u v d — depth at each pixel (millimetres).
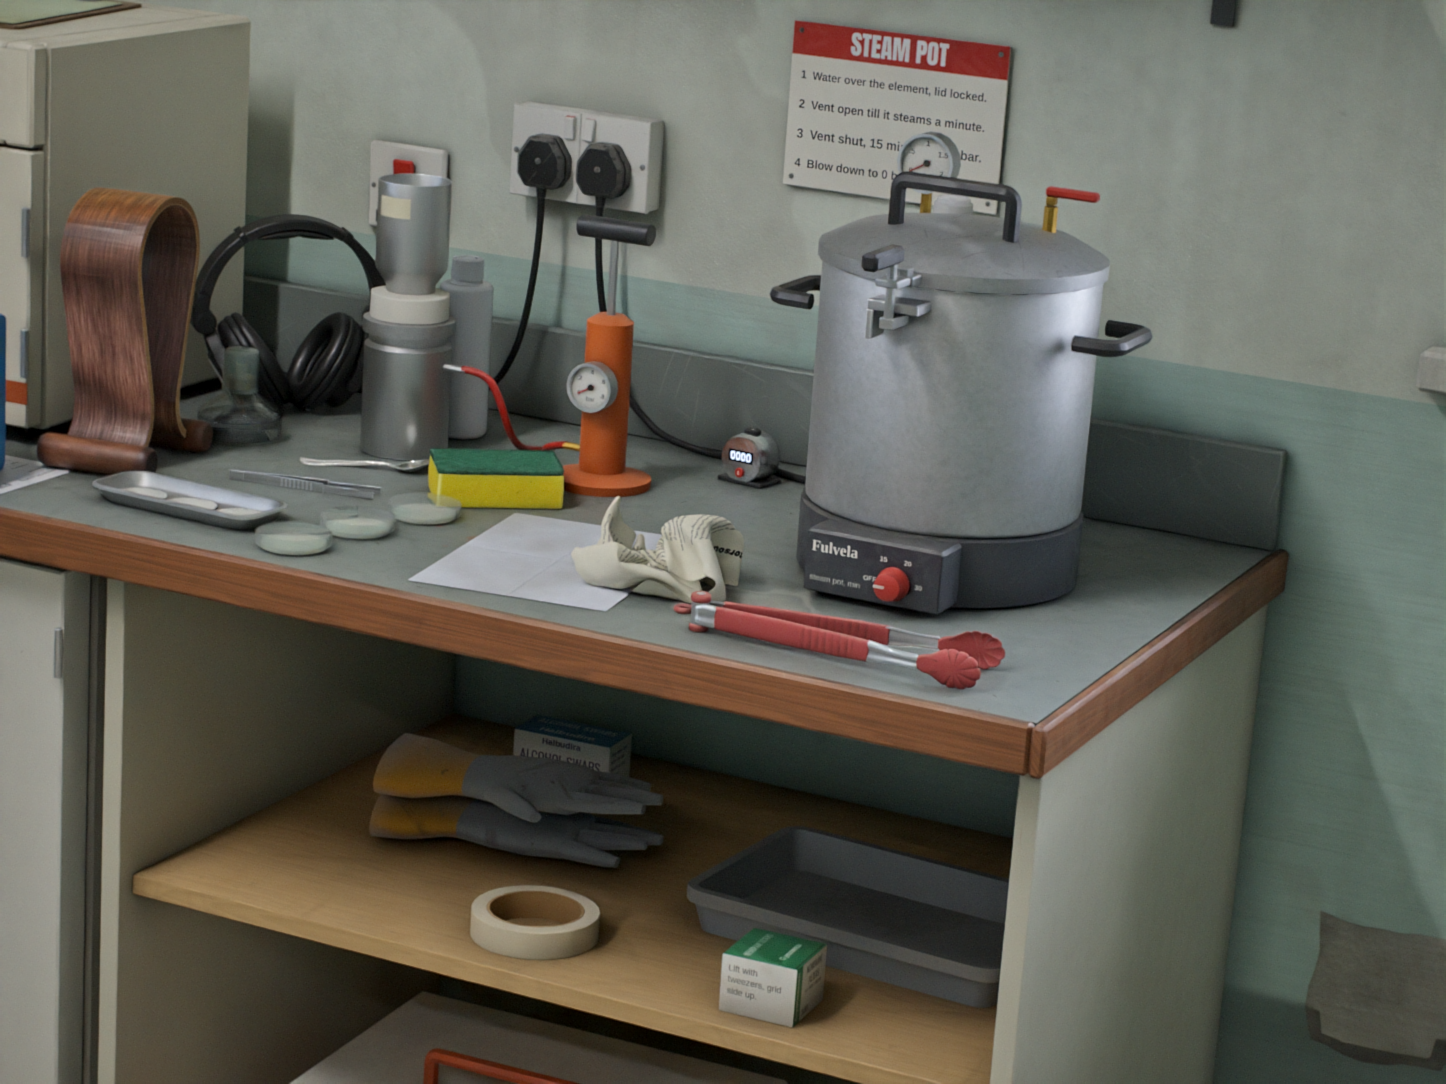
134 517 2812
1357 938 3009
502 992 3434
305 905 2862
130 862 2898
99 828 2950
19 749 2895
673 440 3154
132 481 2892
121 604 2821
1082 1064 2711
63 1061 2964
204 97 3162
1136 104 2936
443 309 3042
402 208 3001
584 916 2817
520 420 3237
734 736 3250
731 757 3256
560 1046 3138
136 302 2890
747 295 3141
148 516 2817
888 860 2969
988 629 2664
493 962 2770
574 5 3155
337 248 3327
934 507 2685
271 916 2848
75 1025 2971
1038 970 2559
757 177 3111
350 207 3310
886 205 3060
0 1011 2969
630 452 3143
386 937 2806
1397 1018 3008
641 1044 3374
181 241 2987
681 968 2785
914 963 2753
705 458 3141
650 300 3187
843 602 2710
